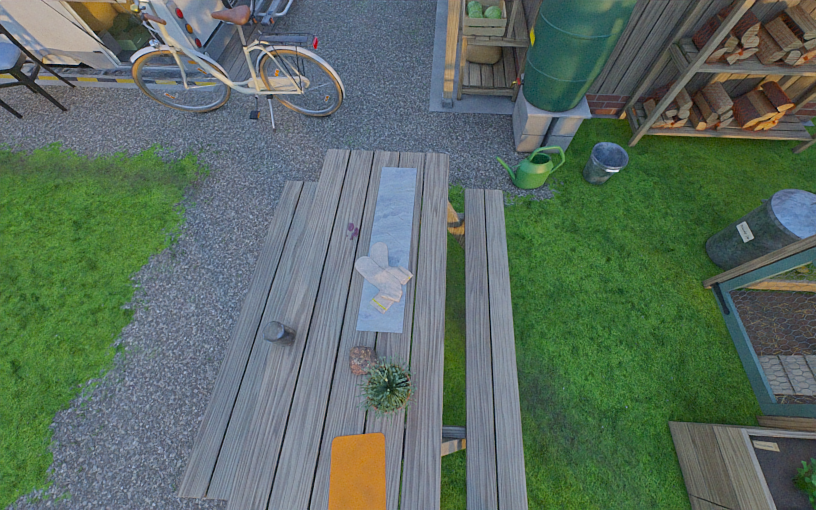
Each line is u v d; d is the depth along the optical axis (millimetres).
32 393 1776
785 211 1738
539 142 2585
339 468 1001
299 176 2558
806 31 1921
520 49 2931
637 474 1602
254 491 973
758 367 1732
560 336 1939
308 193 1912
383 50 3432
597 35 1790
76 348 1896
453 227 1890
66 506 1534
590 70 1993
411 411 1080
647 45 2355
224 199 2442
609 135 2799
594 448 1656
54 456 1632
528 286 2098
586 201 2443
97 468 1608
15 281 2106
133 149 2699
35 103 2988
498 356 1454
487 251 1725
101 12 3451
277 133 2799
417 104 2996
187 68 3222
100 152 2681
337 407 1086
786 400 1766
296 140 2758
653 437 1681
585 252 2224
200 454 1267
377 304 1260
